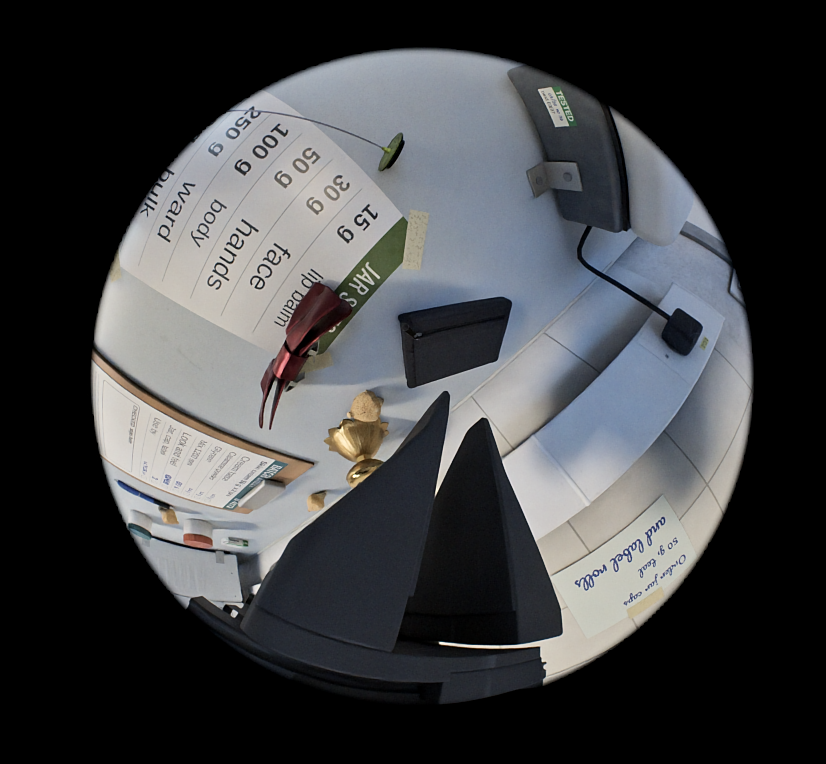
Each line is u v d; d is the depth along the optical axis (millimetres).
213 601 223
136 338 79
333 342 171
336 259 130
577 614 112
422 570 59
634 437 145
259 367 153
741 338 87
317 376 185
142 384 98
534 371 272
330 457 275
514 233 169
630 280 228
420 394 266
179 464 157
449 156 108
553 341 273
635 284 221
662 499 121
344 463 299
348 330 170
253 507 253
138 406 99
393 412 267
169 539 245
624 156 62
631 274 229
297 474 262
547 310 264
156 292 77
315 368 178
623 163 69
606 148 67
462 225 148
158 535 217
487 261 179
